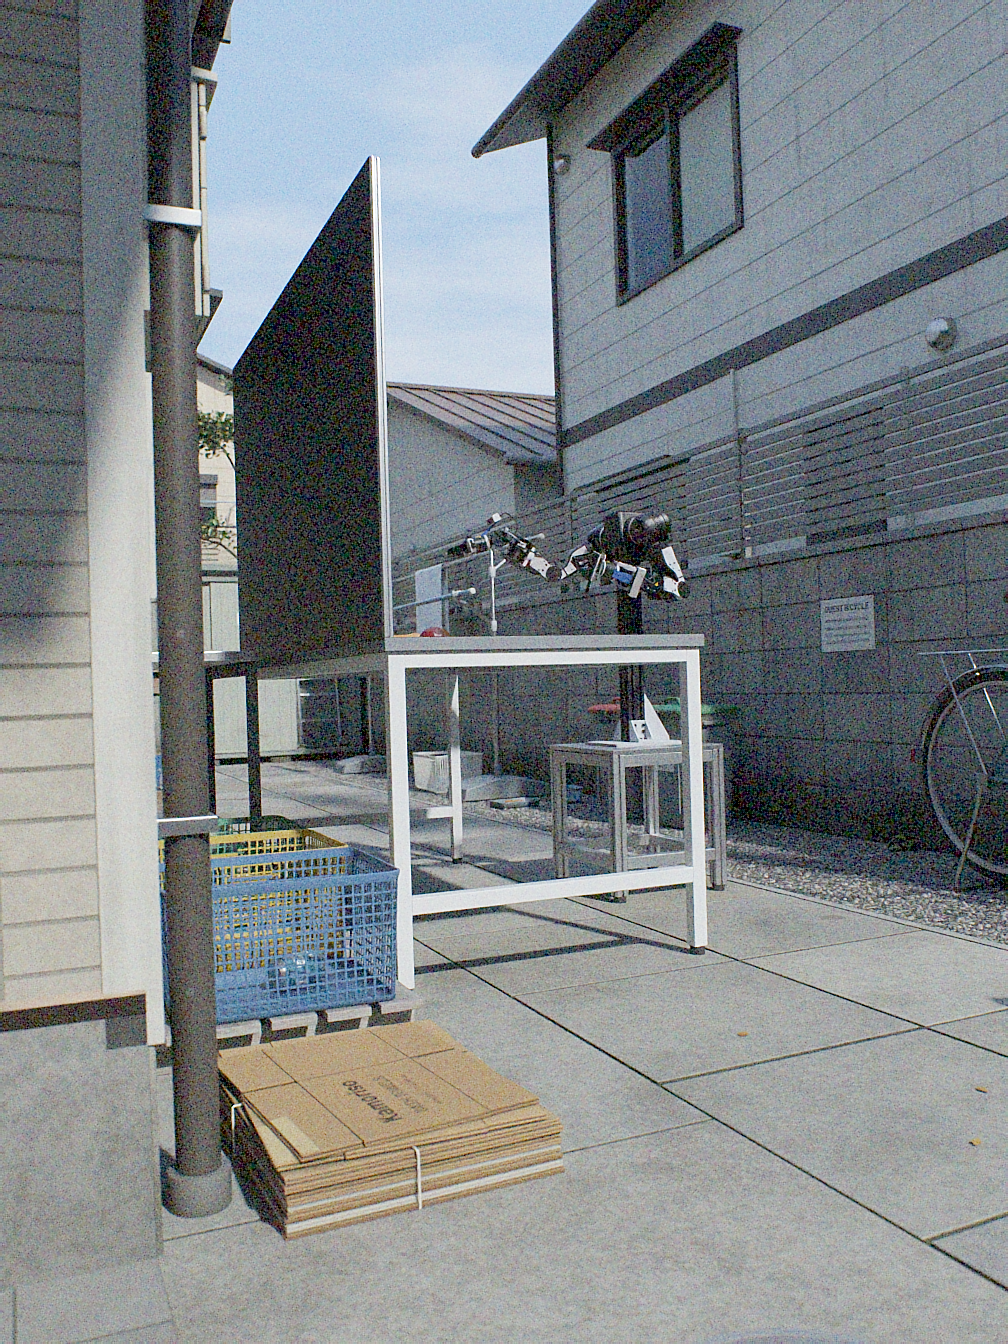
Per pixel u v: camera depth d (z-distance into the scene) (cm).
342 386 261.5
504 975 257.3
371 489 242.1
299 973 216.3
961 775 402.5
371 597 244.1
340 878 203.5
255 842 271.2
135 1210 130.1
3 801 125.5
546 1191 146.2
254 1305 120.3
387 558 238.8
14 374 126.6
